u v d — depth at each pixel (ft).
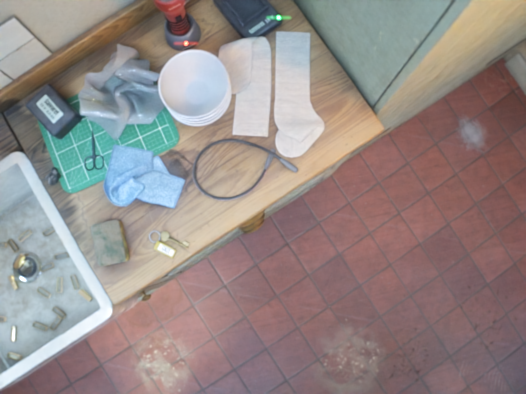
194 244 3.372
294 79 3.492
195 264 6.287
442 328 6.198
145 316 6.218
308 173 3.426
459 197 6.380
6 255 4.135
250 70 3.484
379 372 6.138
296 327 6.207
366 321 6.208
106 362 6.156
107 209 3.398
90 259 3.361
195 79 3.268
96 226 3.281
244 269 6.281
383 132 5.542
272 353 6.164
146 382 6.126
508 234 6.326
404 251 6.306
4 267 4.124
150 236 3.378
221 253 6.302
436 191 6.389
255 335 6.192
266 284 6.260
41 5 2.790
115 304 3.332
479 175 6.414
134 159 3.420
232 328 6.201
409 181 6.404
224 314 6.218
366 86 3.366
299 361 6.155
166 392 6.110
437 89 4.701
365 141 3.459
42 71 3.323
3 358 4.035
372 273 6.275
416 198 6.380
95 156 3.418
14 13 2.701
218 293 6.248
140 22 3.535
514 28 3.772
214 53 3.521
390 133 6.472
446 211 6.360
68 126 3.313
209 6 3.562
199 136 3.454
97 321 3.353
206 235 3.379
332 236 6.326
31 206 4.182
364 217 6.356
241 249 6.308
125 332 6.194
